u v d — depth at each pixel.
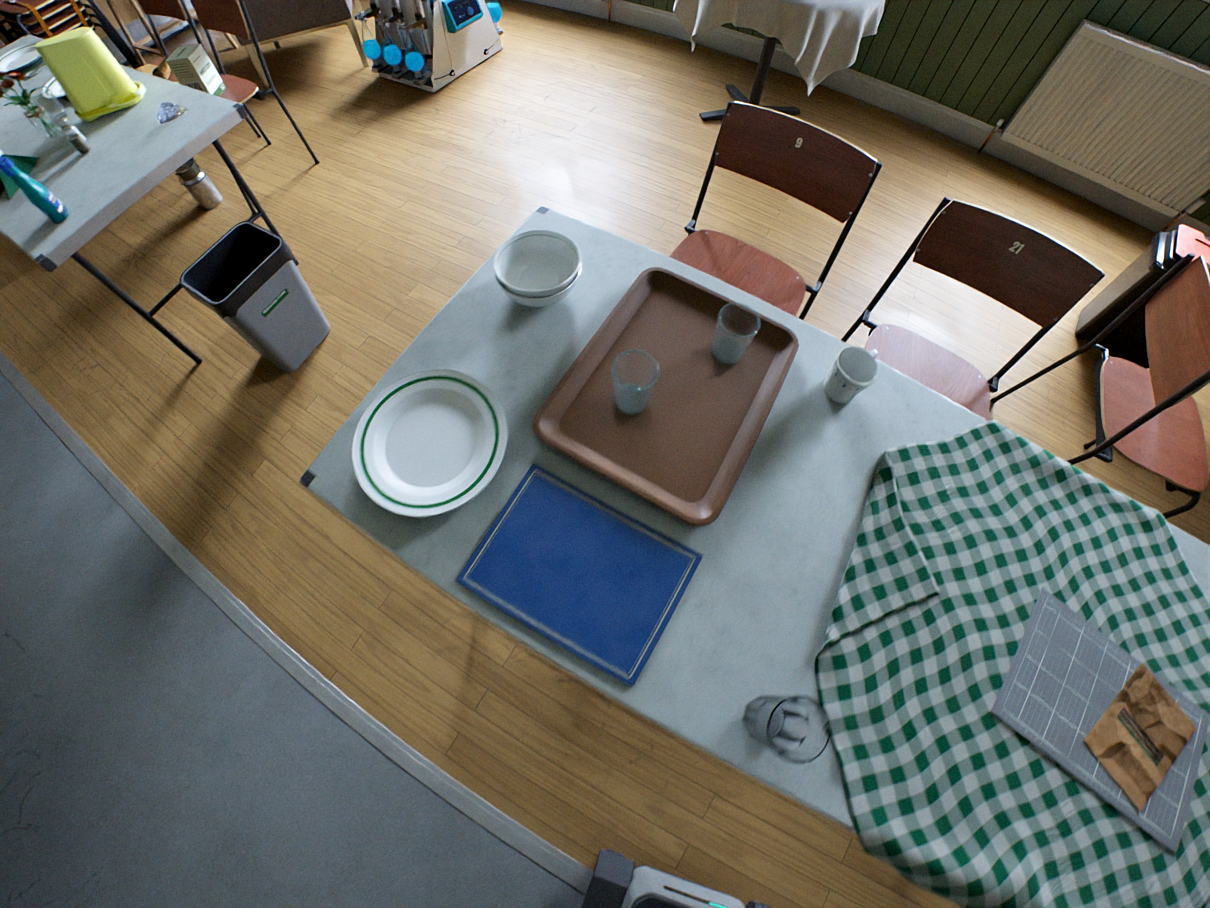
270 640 1.355
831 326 1.825
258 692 1.293
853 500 0.771
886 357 1.236
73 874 1.061
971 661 0.658
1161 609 0.676
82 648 1.323
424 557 0.739
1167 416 1.164
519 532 0.751
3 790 1.138
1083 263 0.918
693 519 0.740
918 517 0.756
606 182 2.160
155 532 1.488
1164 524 0.736
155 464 1.597
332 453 0.810
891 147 2.347
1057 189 2.261
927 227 1.067
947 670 0.655
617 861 1.038
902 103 2.429
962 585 0.707
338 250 2.010
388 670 1.334
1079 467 1.574
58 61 1.155
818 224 2.065
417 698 1.303
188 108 1.312
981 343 1.805
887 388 0.859
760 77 2.195
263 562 1.457
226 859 1.103
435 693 1.310
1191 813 0.549
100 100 1.283
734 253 1.380
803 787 0.599
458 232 2.031
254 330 1.484
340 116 2.471
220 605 1.394
